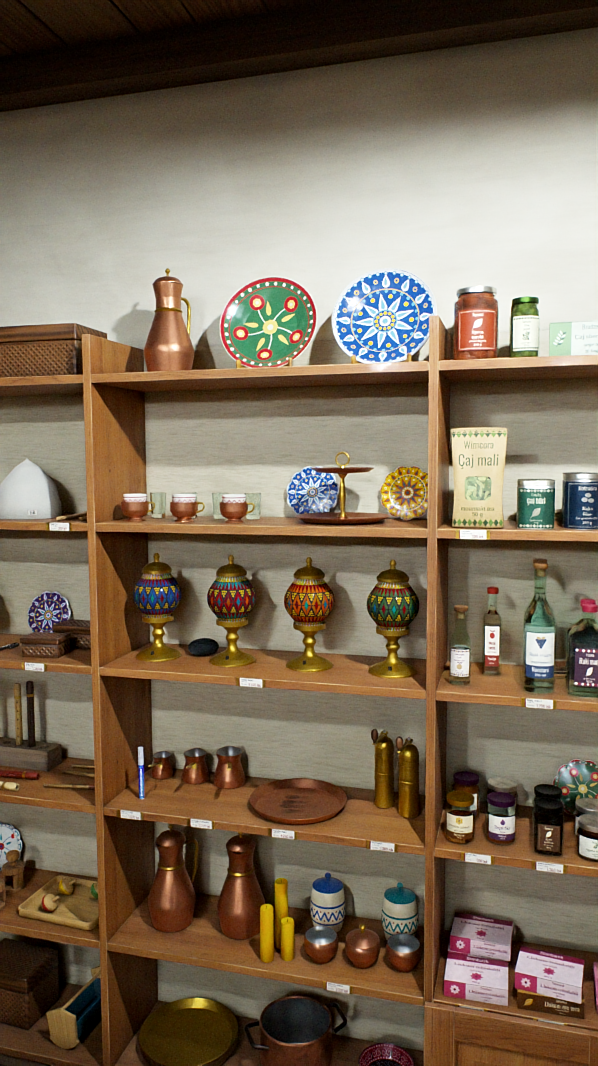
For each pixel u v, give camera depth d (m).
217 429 2.277
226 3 2.008
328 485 2.181
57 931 2.223
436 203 2.069
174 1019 2.369
